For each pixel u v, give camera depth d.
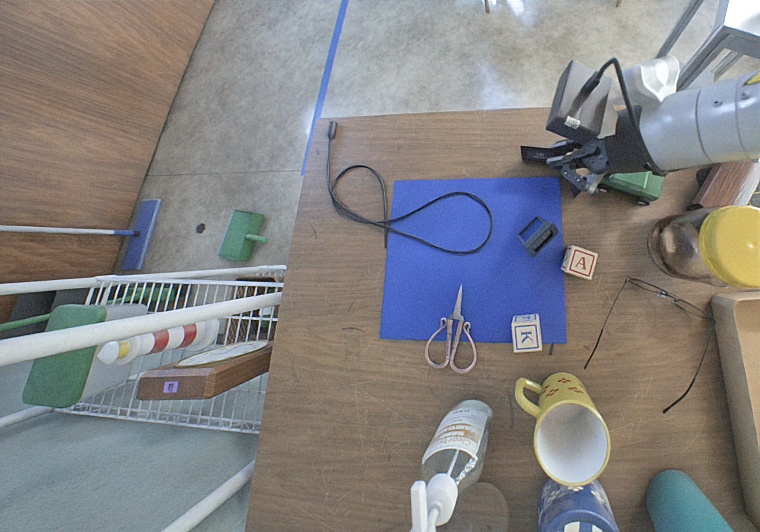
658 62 0.223
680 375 0.347
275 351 0.385
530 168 0.435
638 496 0.315
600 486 0.312
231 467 0.442
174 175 1.346
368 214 0.432
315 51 1.498
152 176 1.354
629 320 0.369
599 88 0.234
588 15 1.441
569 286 0.386
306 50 1.506
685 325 0.363
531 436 0.339
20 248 0.969
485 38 1.439
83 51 1.134
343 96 1.401
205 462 0.449
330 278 0.409
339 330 0.388
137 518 0.345
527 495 0.322
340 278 0.408
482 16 1.482
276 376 0.375
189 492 0.389
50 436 0.485
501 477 0.329
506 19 1.466
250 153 1.349
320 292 0.404
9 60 0.947
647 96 0.218
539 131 0.451
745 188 0.360
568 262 0.355
